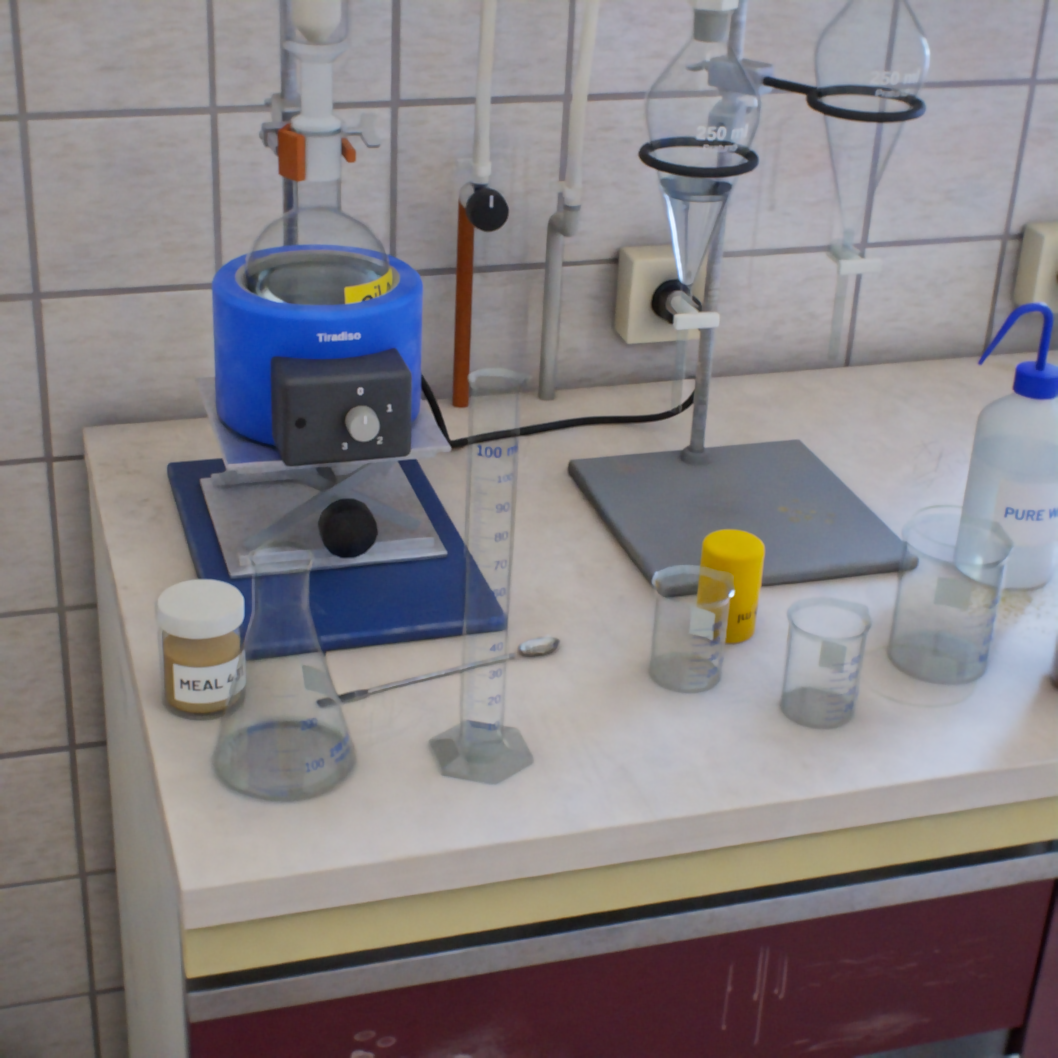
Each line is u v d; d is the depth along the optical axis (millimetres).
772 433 1608
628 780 1132
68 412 1566
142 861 1363
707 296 1457
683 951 1195
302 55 1222
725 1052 1250
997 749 1179
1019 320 1804
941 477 1541
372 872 1054
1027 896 1265
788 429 1617
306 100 1244
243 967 1074
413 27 1502
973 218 1736
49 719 1696
